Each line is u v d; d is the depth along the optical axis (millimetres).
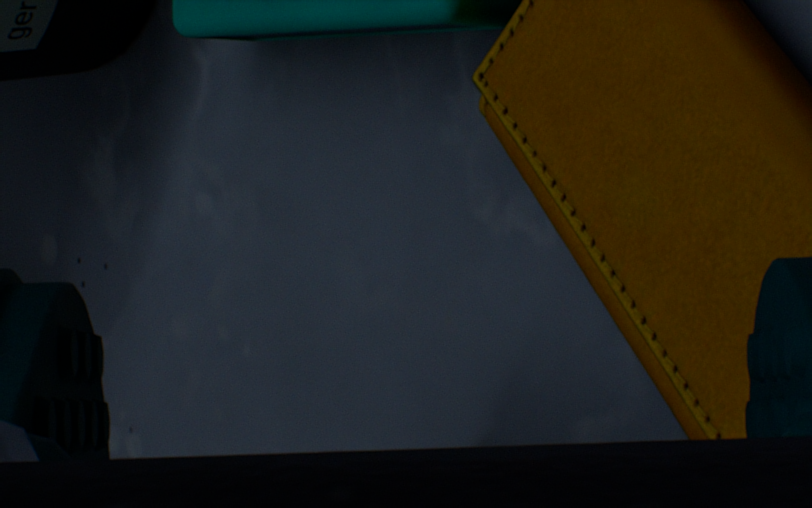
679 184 423
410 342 507
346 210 525
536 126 453
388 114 513
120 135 601
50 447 106
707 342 417
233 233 561
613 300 441
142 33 593
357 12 479
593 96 440
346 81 525
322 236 532
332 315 530
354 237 523
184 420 578
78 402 121
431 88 501
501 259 483
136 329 596
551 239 471
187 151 577
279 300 546
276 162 547
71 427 121
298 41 539
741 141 412
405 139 508
